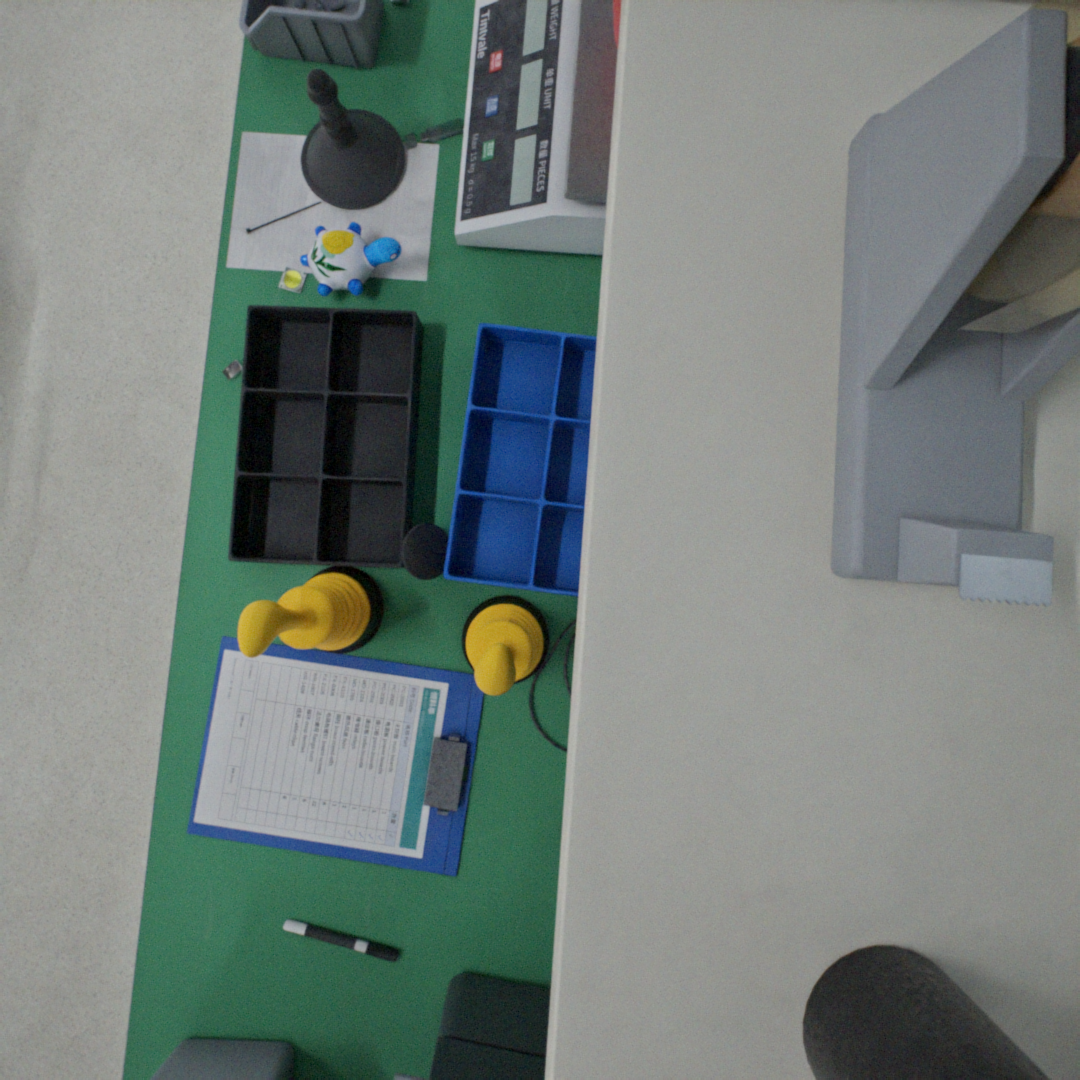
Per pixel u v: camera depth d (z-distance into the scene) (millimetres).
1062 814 220
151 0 1529
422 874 655
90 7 1529
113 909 1380
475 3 722
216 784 659
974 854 219
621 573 227
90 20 1527
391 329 692
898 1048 178
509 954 648
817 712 223
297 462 682
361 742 661
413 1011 645
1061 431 229
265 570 678
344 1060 643
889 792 221
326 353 690
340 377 687
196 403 1457
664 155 238
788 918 218
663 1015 216
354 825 655
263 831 655
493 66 661
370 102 715
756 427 230
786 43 240
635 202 236
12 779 1401
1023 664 223
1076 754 221
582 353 688
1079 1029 215
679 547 227
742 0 242
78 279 1481
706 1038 215
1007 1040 179
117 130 1506
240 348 696
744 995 216
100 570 1432
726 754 222
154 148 1502
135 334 1470
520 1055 547
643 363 232
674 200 236
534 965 647
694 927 218
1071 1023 215
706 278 234
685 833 220
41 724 1409
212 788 659
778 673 224
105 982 1369
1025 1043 214
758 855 220
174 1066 604
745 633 225
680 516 228
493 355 688
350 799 657
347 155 668
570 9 627
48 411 1459
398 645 671
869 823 220
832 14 241
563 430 682
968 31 240
